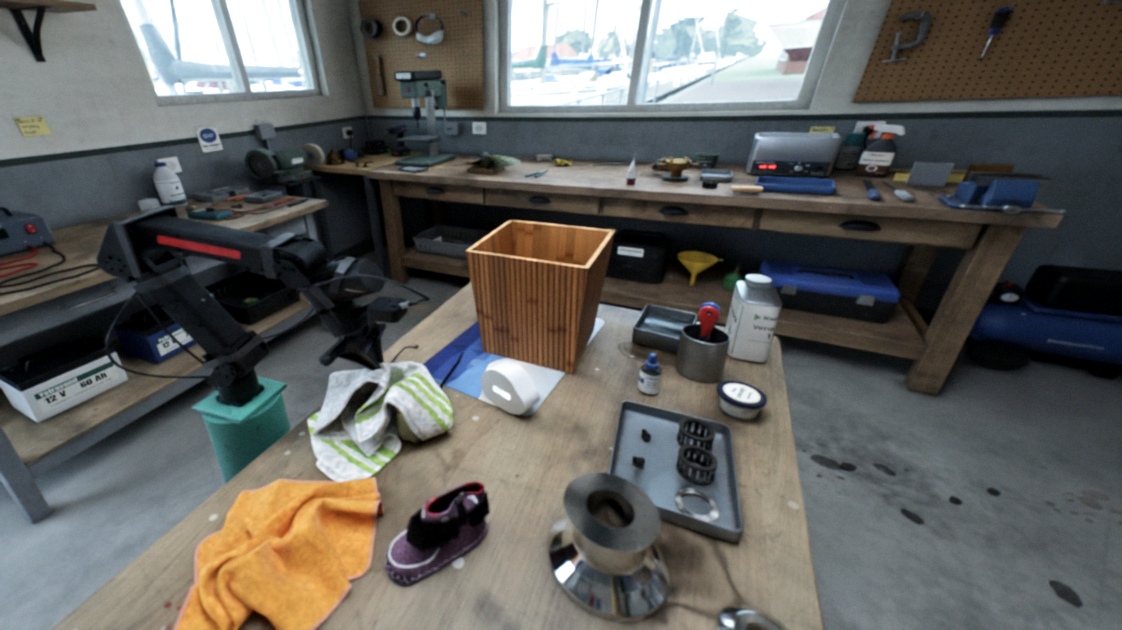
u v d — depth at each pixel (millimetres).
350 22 2938
